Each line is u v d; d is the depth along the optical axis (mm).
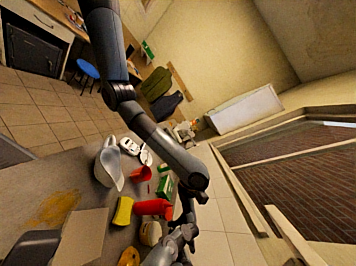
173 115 2169
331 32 870
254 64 1422
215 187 523
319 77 1101
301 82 1282
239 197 400
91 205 300
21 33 828
